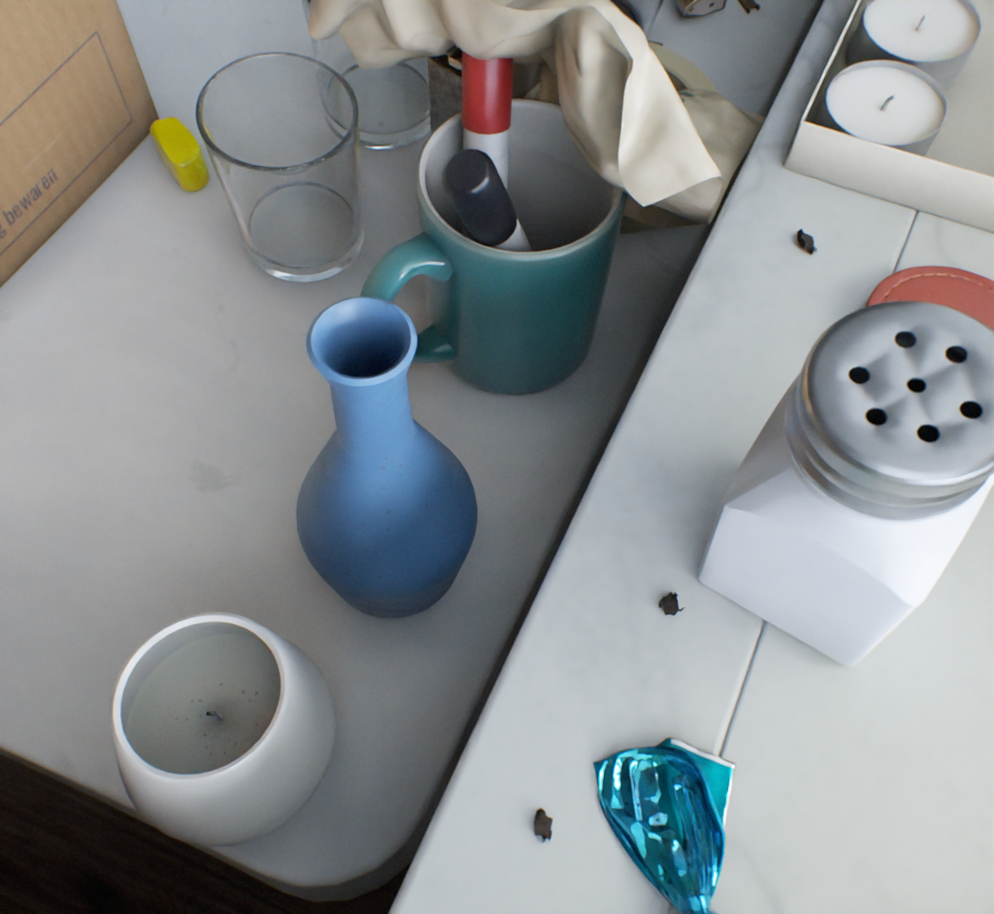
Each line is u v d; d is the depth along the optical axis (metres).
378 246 0.489
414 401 0.448
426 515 0.339
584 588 0.279
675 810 0.248
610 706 0.264
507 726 0.260
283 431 0.439
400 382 0.286
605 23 0.314
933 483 0.188
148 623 0.396
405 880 0.244
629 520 0.289
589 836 0.249
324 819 0.364
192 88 0.533
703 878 0.238
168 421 0.439
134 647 0.392
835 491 0.204
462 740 0.386
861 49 0.366
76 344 0.456
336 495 0.332
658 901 0.243
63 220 0.485
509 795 0.253
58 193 0.475
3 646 0.391
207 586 0.404
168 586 0.404
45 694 0.383
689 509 0.291
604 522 0.289
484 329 0.407
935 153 0.358
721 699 0.266
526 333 0.406
